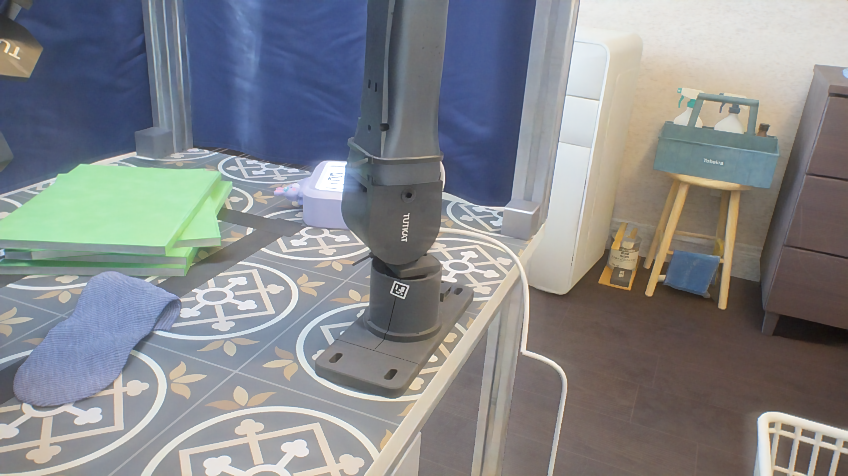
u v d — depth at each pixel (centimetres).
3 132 82.4
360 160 49.2
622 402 187.1
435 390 55.9
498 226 85.2
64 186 77.7
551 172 84.6
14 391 49.5
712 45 245.1
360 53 91.9
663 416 182.7
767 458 129.2
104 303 59.8
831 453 173.9
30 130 85.7
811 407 191.3
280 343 57.6
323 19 93.4
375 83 50.1
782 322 235.7
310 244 76.5
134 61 99.2
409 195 52.5
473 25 85.2
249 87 101.2
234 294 64.8
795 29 233.8
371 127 51.3
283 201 88.2
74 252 65.9
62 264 66.1
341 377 52.7
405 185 51.8
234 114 104.9
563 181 226.5
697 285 242.0
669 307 240.1
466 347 62.6
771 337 225.6
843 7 226.6
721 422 182.1
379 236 52.4
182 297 63.7
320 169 86.8
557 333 218.4
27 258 66.6
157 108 101.9
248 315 61.5
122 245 65.0
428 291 56.5
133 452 44.8
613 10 254.0
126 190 77.8
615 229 280.0
